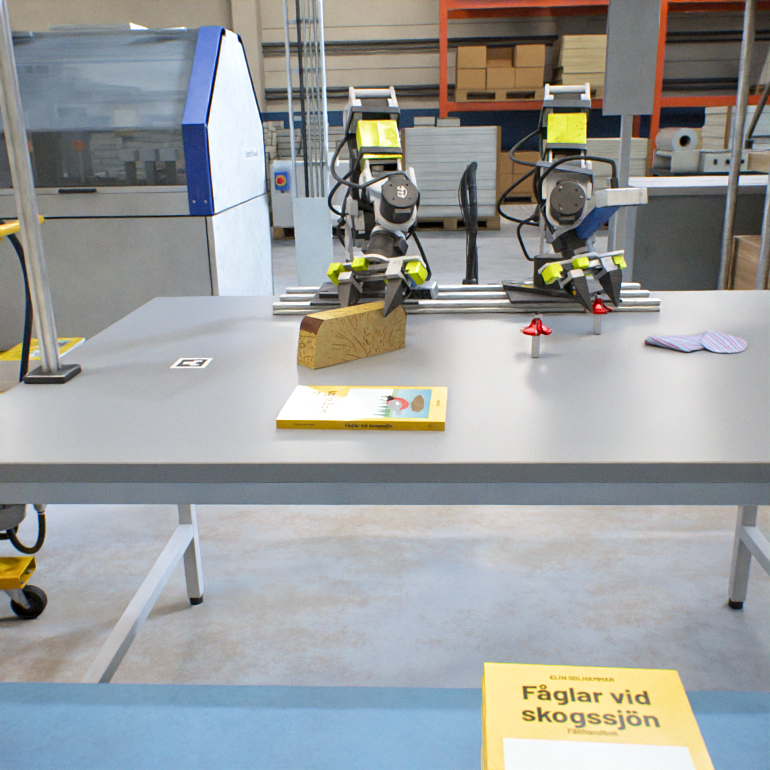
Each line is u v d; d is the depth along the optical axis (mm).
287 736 739
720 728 738
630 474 847
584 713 508
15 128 1058
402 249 1275
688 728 494
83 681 1323
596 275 1368
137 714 771
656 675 542
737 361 1182
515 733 493
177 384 1131
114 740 739
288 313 1536
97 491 892
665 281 3656
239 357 1257
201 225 3504
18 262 3591
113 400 1069
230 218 3796
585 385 1089
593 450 874
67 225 3531
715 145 8498
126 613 1507
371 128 1363
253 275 4278
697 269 3634
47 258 3580
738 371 1136
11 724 761
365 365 1201
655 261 3631
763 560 1666
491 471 853
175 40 3883
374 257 1257
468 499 875
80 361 1254
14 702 791
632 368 1160
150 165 3528
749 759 701
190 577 1888
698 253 3612
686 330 1361
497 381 1114
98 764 711
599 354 1232
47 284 1135
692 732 491
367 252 1271
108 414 1017
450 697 785
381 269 1256
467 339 1334
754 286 3191
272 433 942
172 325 1472
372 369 1181
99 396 1086
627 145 3419
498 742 486
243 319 1506
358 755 715
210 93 3464
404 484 873
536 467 850
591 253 1334
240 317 1523
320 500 884
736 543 1814
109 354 1290
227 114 3751
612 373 1139
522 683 537
